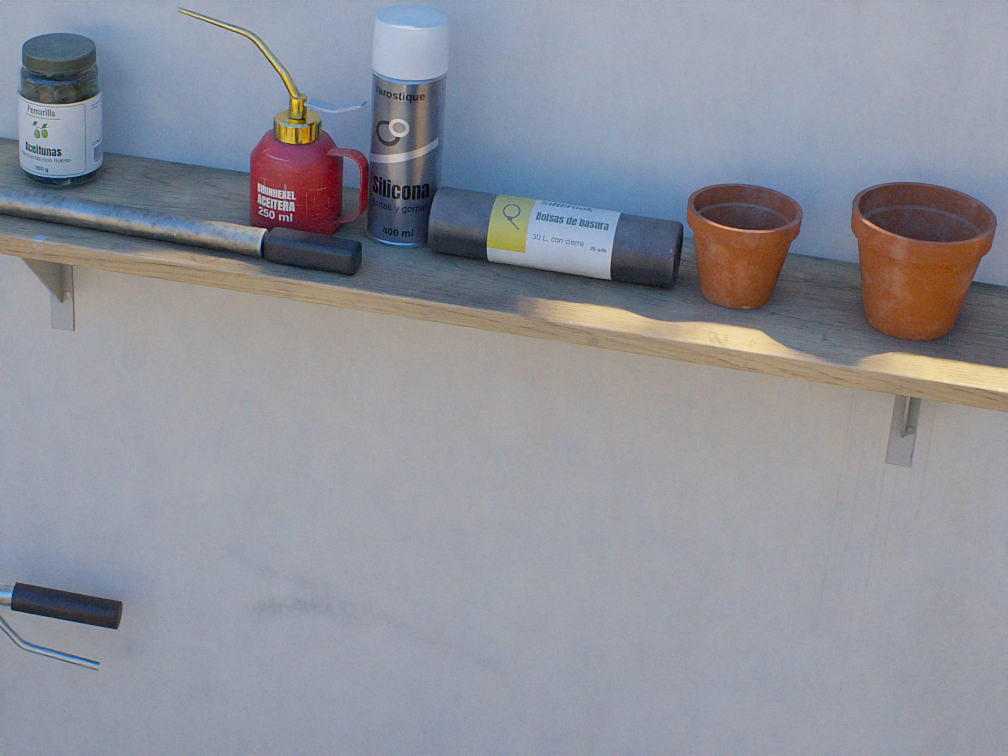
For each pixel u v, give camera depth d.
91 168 2.174
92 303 2.337
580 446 2.289
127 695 2.559
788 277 2.099
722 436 2.250
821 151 2.096
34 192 2.107
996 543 2.237
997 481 2.207
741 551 2.303
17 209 2.105
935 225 2.046
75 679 2.565
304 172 2.071
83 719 2.590
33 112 2.135
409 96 2.037
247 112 2.203
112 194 2.169
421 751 2.504
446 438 2.318
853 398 2.201
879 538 2.263
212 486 2.405
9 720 2.616
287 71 2.072
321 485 2.375
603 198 2.164
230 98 2.200
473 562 2.378
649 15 2.073
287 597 2.449
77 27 2.200
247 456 2.379
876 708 2.353
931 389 1.955
